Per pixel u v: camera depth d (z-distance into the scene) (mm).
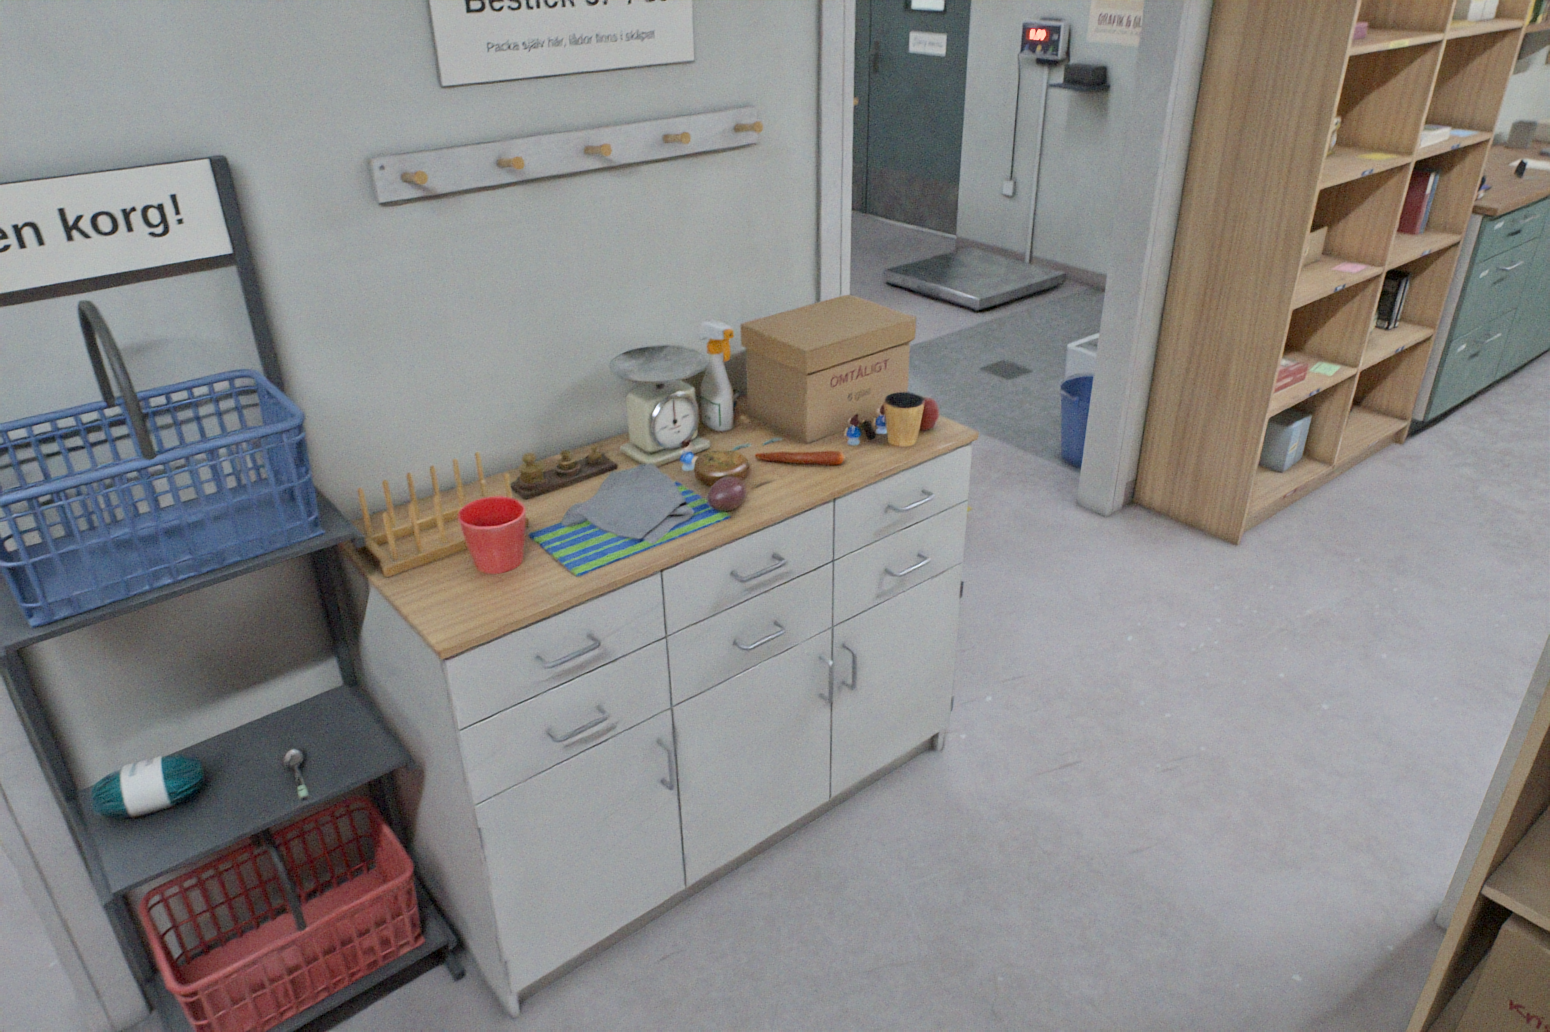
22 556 1352
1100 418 3549
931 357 5008
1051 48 5544
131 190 1511
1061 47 5511
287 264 1709
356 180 1729
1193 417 3461
